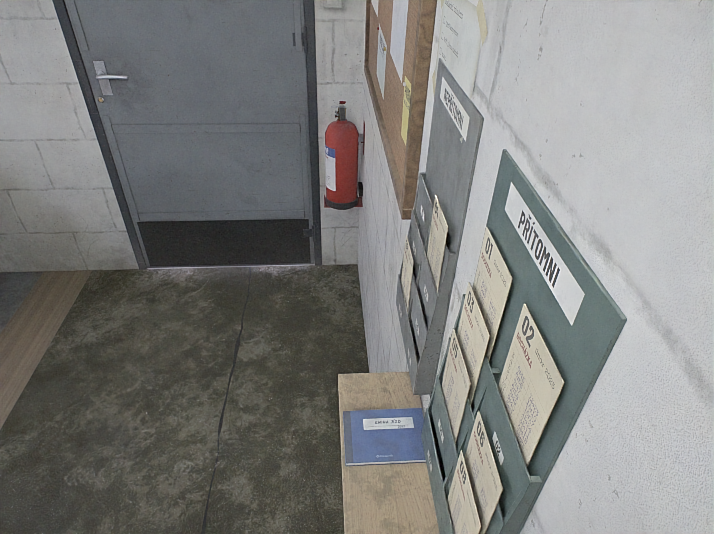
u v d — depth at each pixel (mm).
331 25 1990
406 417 903
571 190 356
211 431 1903
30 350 2210
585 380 335
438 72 734
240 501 1690
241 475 1764
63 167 2296
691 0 237
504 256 481
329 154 2104
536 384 400
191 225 2531
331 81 2128
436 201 711
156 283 2594
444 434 650
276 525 1629
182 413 1965
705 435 235
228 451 1838
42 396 2016
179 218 2496
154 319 2382
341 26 1995
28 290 2528
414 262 877
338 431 1914
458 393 589
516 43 450
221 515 1652
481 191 559
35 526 1612
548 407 379
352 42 2035
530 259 420
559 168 373
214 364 2167
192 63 2045
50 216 2451
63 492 1703
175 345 2251
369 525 760
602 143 315
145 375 2112
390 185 1322
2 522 1620
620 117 295
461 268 649
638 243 281
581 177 342
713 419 229
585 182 337
